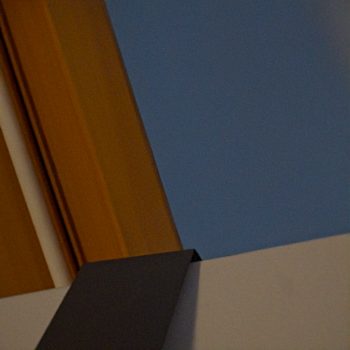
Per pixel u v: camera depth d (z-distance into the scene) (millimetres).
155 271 96
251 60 396
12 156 270
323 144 376
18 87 286
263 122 418
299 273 92
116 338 84
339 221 386
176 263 97
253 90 410
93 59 237
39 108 271
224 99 443
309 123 381
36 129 283
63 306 93
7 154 282
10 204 283
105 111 239
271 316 86
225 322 87
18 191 283
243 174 459
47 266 287
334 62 330
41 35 242
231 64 415
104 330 86
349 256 93
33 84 268
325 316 85
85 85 237
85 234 272
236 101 432
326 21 318
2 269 283
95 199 248
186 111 500
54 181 285
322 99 358
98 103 238
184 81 480
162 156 566
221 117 457
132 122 242
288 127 399
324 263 93
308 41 337
